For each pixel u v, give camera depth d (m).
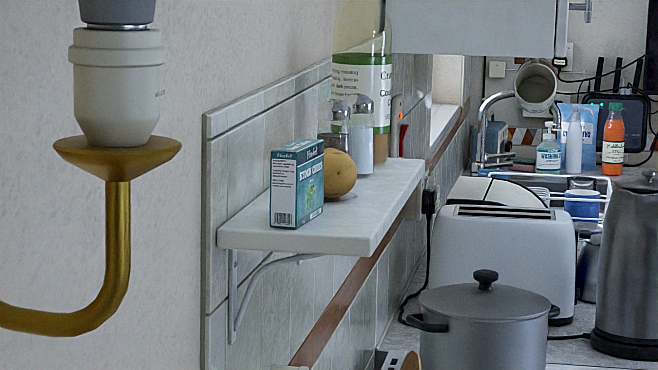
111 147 0.588
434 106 4.069
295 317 1.605
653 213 2.304
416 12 2.254
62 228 0.857
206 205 1.189
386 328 2.477
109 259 0.606
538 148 4.181
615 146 4.207
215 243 1.209
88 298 0.912
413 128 2.790
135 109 0.584
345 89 1.540
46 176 0.826
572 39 4.393
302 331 1.655
